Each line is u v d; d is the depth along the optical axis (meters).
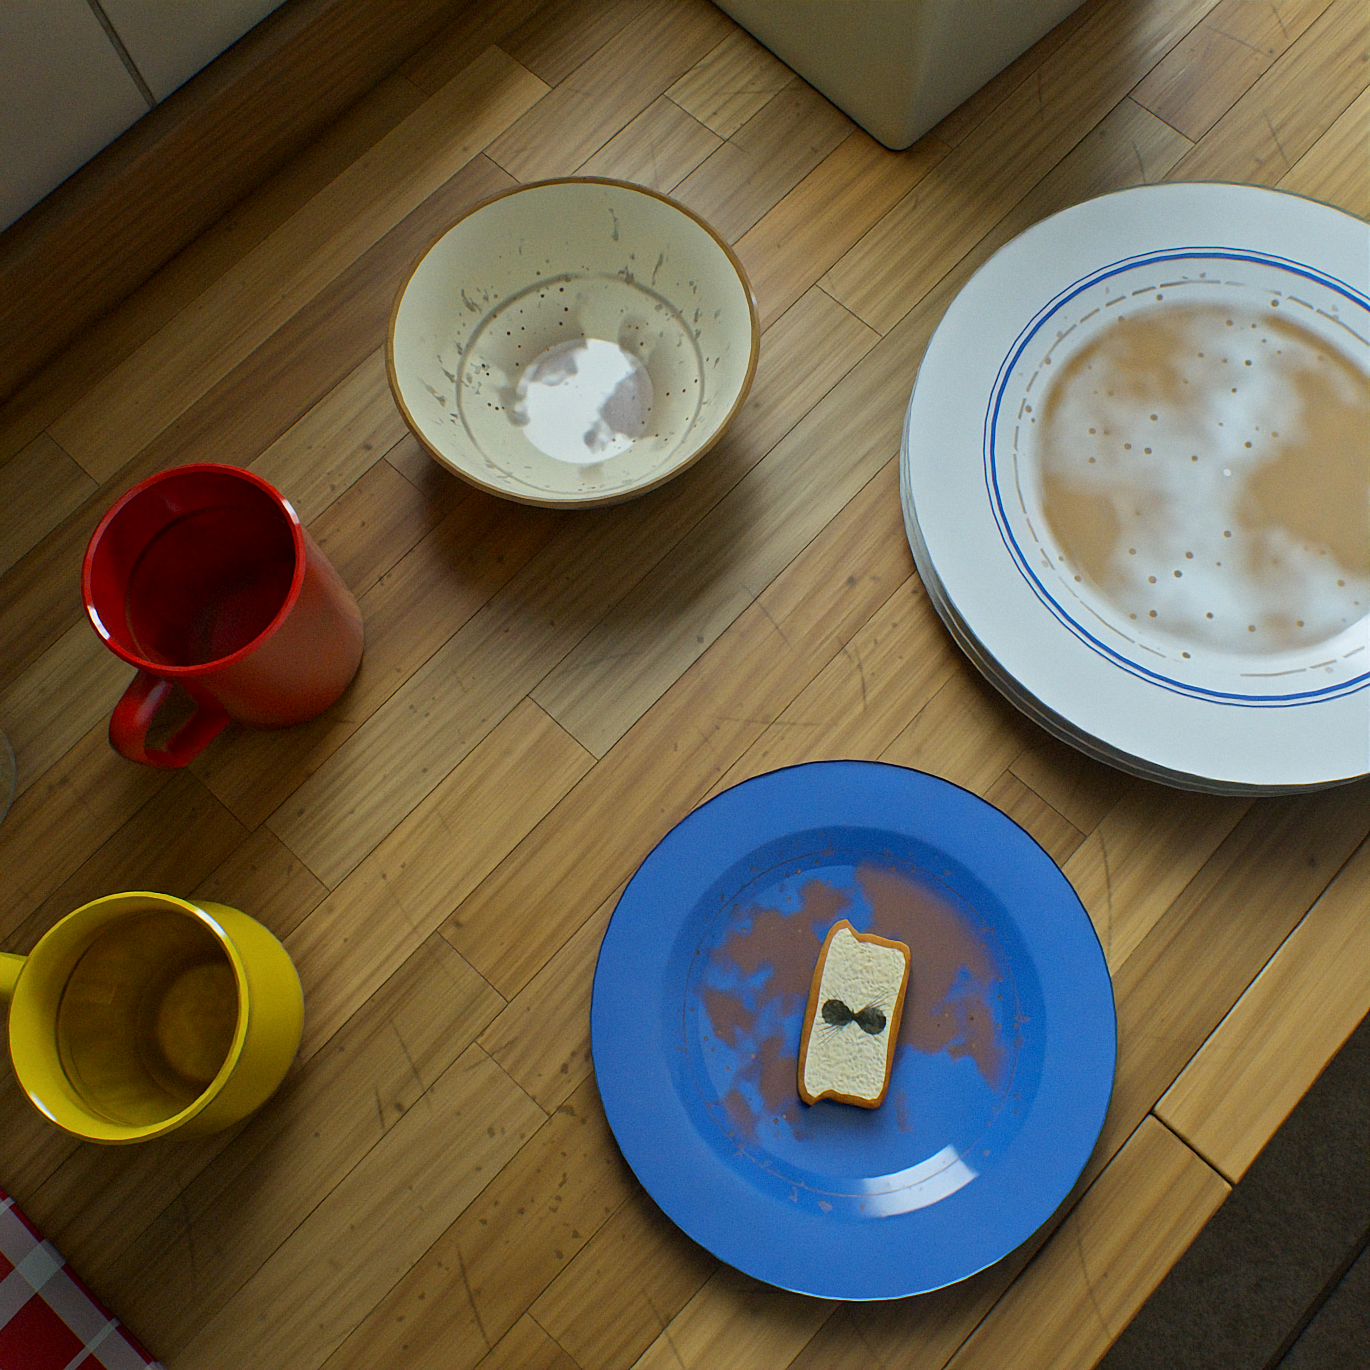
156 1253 0.476
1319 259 0.543
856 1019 0.477
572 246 0.554
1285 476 0.524
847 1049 0.474
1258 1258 1.300
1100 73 0.617
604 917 0.509
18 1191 0.483
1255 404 0.534
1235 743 0.484
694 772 0.524
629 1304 0.469
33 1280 0.467
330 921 0.510
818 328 0.580
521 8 0.633
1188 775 0.490
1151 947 0.501
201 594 0.537
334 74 0.594
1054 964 0.486
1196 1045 0.491
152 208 0.565
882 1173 0.473
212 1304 0.471
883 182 0.601
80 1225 0.480
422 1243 0.476
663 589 0.546
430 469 0.564
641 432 0.556
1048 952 0.488
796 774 0.507
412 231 0.598
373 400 0.574
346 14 0.574
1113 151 0.604
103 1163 0.486
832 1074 0.472
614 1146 0.485
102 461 0.568
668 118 0.613
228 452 0.568
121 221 0.556
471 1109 0.489
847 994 0.480
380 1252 0.475
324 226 0.600
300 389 0.576
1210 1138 0.481
